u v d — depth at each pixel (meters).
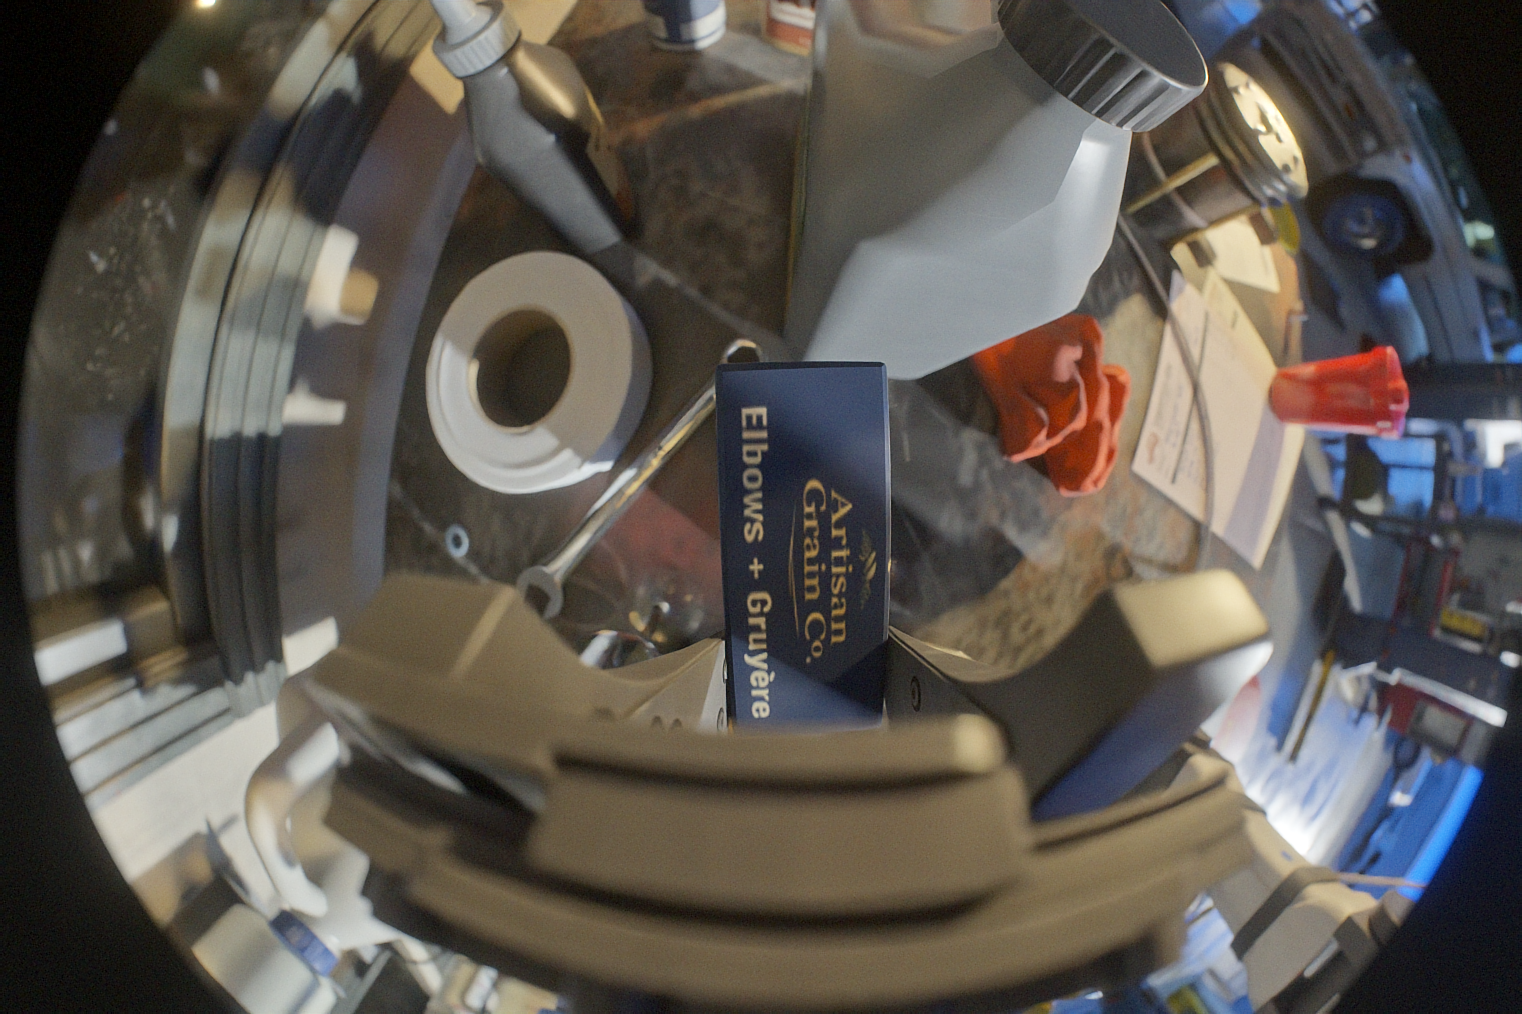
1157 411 0.333
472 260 0.308
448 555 0.325
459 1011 0.232
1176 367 0.331
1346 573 1.330
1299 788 1.542
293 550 0.278
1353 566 1.378
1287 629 1.356
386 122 0.238
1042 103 0.067
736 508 0.118
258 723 0.206
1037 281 0.123
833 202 0.126
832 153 0.122
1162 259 0.326
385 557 0.322
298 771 0.105
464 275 0.308
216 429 0.164
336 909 0.097
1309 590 1.350
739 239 0.315
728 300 0.319
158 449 0.122
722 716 0.116
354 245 0.275
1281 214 0.831
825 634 0.122
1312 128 0.567
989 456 0.333
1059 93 0.062
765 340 0.322
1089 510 0.339
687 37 0.279
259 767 0.089
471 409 0.265
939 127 0.086
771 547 0.120
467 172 0.389
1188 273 0.328
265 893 0.124
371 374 0.357
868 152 0.106
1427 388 0.744
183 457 0.144
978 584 0.340
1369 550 1.388
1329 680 1.291
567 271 0.262
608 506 0.319
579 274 0.262
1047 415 0.293
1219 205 0.225
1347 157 0.509
